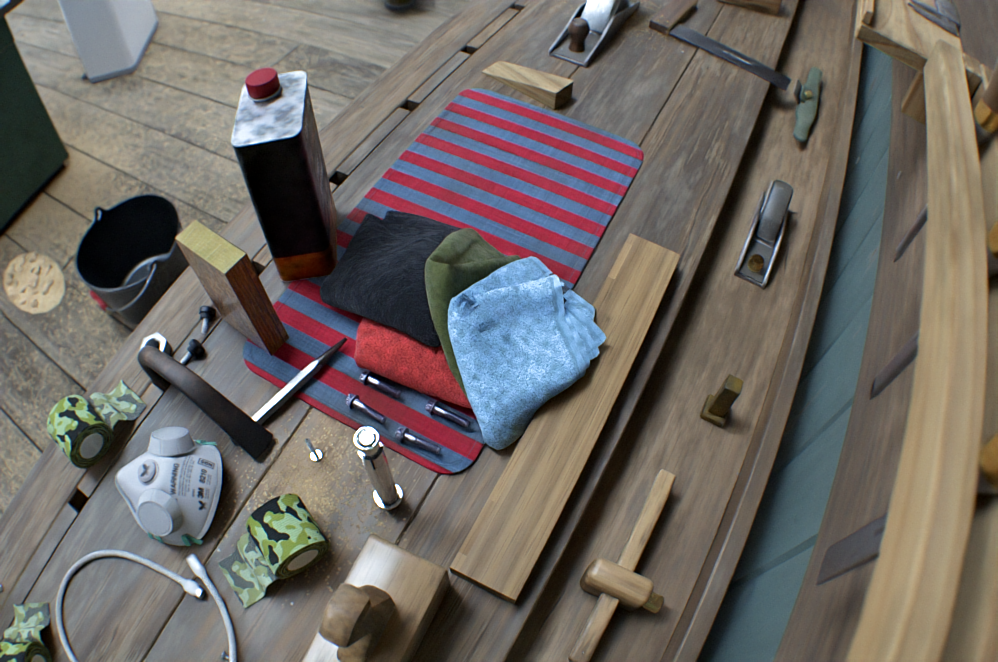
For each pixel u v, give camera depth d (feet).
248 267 1.775
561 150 2.618
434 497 1.866
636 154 2.629
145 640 1.566
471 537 1.730
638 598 1.707
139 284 4.783
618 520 1.996
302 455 1.912
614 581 1.730
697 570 1.912
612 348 2.057
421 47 3.012
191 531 1.707
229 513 1.800
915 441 0.633
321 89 7.190
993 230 0.708
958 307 0.661
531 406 1.885
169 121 6.896
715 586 1.743
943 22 1.484
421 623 1.502
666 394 2.234
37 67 7.820
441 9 8.181
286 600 1.678
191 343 2.026
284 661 1.585
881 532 0.770
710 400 2.186
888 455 1.162
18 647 1.352
